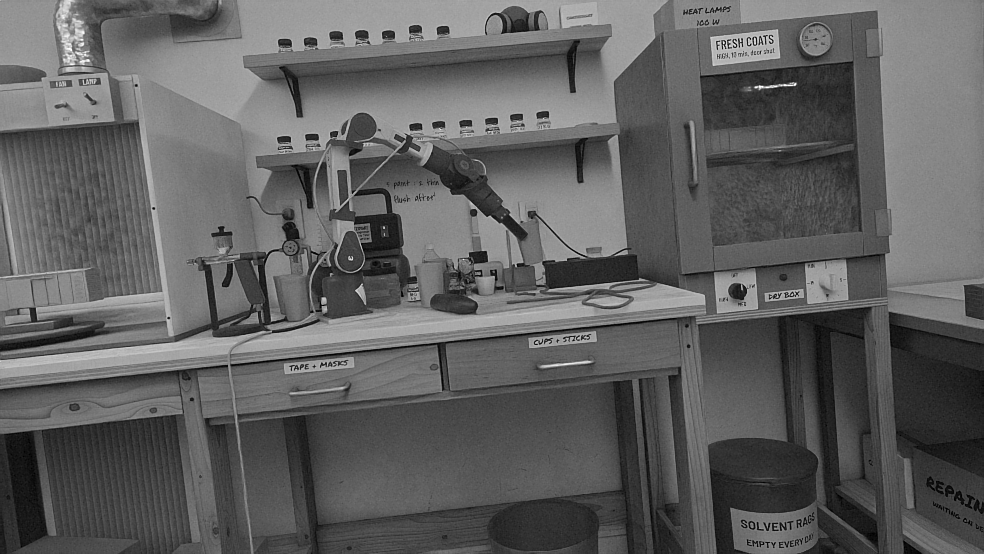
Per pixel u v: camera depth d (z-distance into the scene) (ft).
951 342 4.507
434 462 6.298
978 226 6.374
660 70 4.686
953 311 4.698
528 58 6.080
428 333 3.908
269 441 6.214
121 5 5.447
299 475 5.884
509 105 6.101
